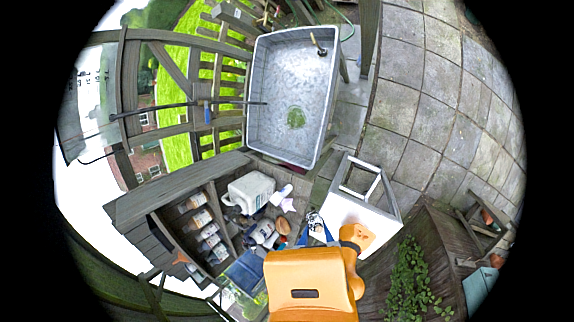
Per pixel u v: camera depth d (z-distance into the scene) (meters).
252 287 1.250
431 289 0.297
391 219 0.469
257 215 0.845
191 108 0.715
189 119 0.734
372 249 0.560
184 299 0.845
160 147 9.424
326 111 0.530
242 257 1.613
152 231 0.311
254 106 0.702
